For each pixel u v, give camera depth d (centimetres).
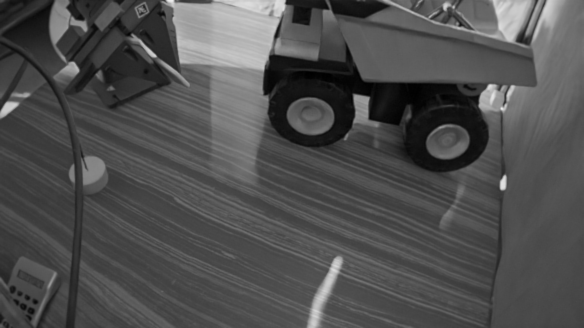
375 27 50.8
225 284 49.8
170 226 55.0
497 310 47.6
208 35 92.1
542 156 51.6
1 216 51.8
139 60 38.7
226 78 80.3
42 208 54.1
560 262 35.9
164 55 38.9
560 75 53.0
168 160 63.5
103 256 50.3
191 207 57.7
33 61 23.5
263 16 101.5
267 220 57.5
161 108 72.2
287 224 57.3
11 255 47.7
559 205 40.6
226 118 71.8
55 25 176.6
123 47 37.8
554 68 56.0
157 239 53.3
